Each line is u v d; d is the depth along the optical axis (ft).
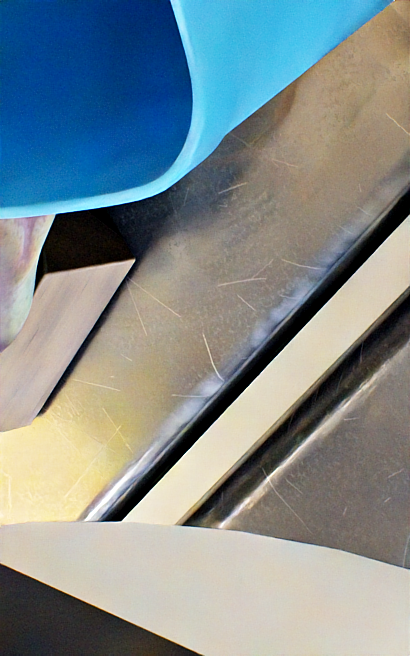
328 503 1.317
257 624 0.295
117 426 1.396
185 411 1.349
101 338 1.367
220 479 1.423
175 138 0.890
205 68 0.782
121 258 1.296
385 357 1.236
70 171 0.903
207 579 0.306
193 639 0.289
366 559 0.331
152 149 0.887
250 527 1.374
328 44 0.907
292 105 1.175
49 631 0.275
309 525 1.337
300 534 1.346
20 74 0.965
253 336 1.279
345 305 1.285
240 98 0.825
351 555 0.330
